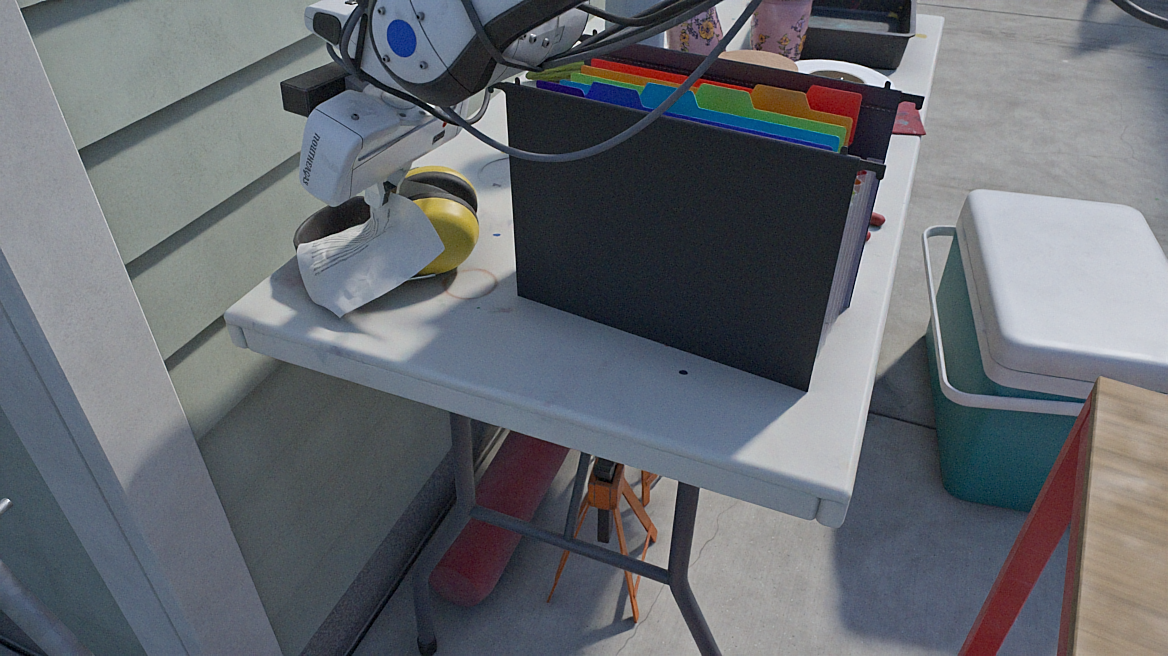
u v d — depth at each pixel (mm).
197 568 923
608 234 718
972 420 1450
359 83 727
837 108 680
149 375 794
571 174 703
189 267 830
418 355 746
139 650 1113
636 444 674
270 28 850
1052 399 1361
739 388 708
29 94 622
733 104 681
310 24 688
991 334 1394
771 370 710
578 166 694
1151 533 609
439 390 734
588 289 766
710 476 661
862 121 696
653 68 765
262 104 872
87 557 979
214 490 919
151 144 756
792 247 635
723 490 664
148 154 754
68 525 929
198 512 903
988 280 1475
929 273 1681
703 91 688
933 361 1810
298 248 823
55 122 647
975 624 972
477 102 1295
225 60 803
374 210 810
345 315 794
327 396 1097
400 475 1359
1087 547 599
